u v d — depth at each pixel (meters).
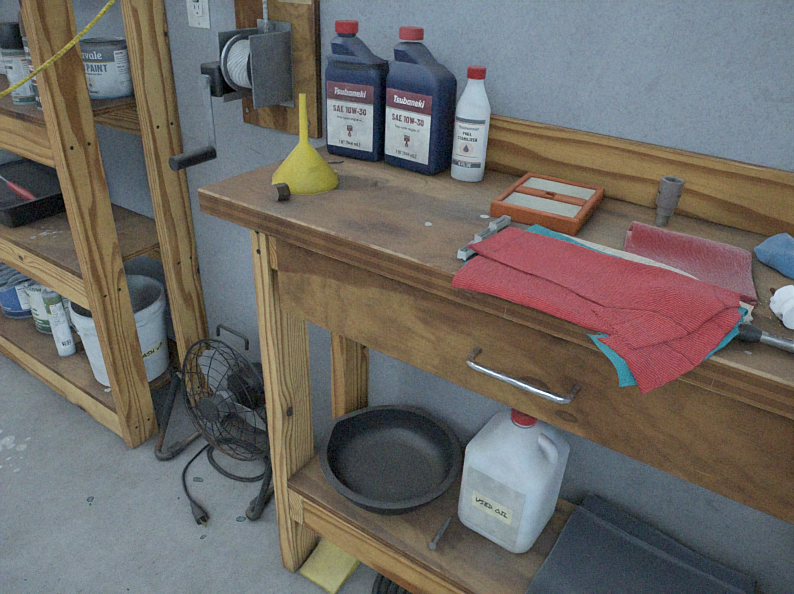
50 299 1.694
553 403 0.723
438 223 0.809
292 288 0.909
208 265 1.629
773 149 0.794
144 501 1.495
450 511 1.137
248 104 1.278
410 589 1.097
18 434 1.676
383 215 0.827
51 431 1.693
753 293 0.659
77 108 1.230
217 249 1.577
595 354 0.664
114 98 1.387
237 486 1.552
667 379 0.546
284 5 1.123
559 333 0.643
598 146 0.897
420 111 0.934
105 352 1.492
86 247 1.346
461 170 0.953
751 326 0.576
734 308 0.581
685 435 0.641
